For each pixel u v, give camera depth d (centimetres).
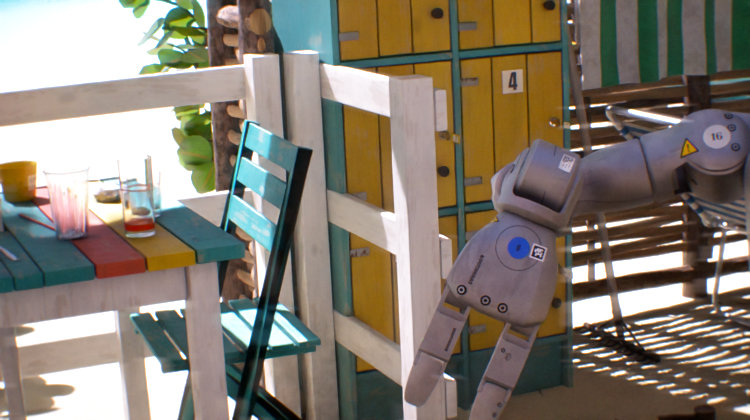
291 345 285.2
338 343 353.9
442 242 289.1
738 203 398.8
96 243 255.6
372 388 356.3
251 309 310.3
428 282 290.0
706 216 431.0
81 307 246.3
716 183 128.2
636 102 432.9
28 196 297.3
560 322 372.9
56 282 237.8
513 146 356.8
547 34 354.9
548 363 377.3
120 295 249.0
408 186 284.0
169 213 278.3
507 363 110.5
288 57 338.2
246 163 308.3
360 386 354.8
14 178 294.7
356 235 343.3
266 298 280.1
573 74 384.5
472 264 111.1
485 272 110.8
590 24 410.0
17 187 295.4
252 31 340.4
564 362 377.9
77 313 246.2
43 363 335.3
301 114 339.3
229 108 366.2
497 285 110.6
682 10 425.7
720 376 379.5
